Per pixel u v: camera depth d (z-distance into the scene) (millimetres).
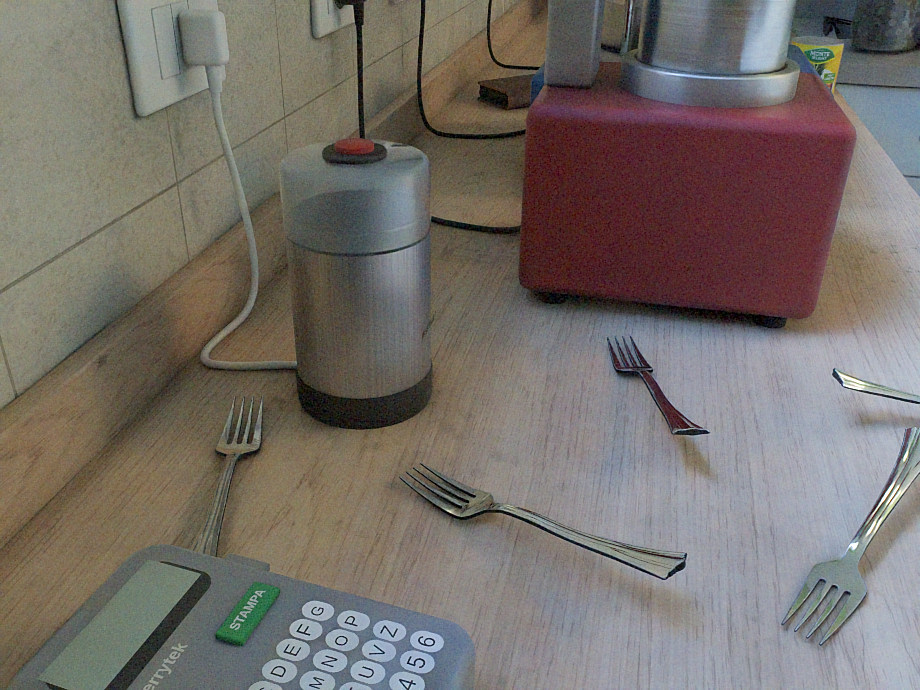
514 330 683
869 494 506
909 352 659
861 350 661
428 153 1112
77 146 508
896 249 842
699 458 535
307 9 815
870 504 498
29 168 470
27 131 465
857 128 1251
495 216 910
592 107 637
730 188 634
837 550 463
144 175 580
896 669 394
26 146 466
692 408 586
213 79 594
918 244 855
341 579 440
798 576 446
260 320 693
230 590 373
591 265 688
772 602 429
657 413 580
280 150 793
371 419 555
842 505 497
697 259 665
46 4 468
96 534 467
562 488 507
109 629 352
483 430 559
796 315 670
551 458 533
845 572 440
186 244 646
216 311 663
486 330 682
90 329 541
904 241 861
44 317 497
